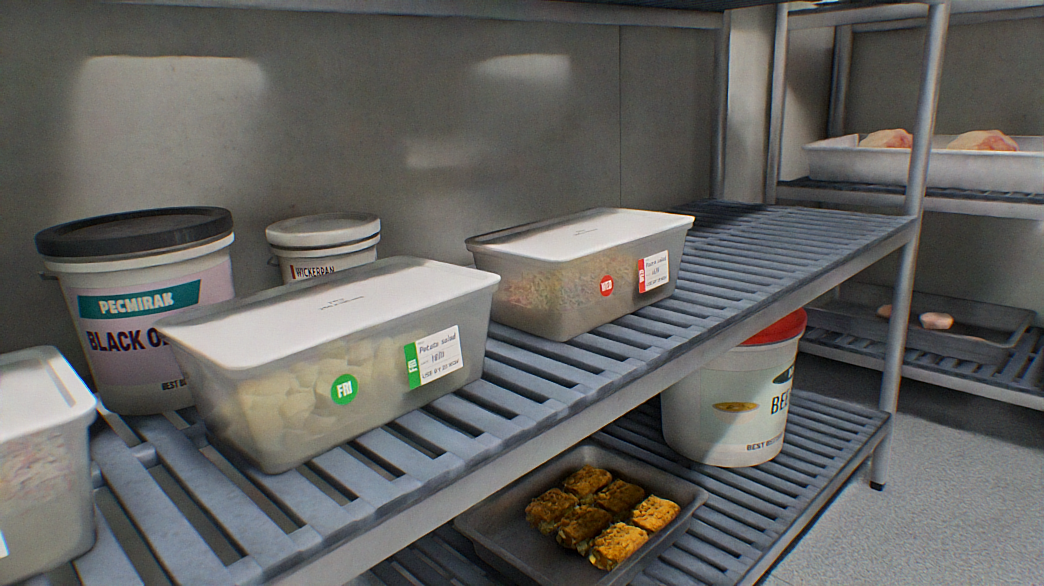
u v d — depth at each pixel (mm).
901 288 1297
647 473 1101
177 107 752
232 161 806
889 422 1375
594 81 1248
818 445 1264
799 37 1814
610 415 633
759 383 1148
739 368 1135
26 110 656
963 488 1429
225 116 790
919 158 1220
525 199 1175
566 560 991
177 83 747
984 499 1389
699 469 1210
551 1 1056
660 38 1370
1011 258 1808
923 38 1828
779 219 1277
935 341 1619
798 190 1698
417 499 476
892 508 1376
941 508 1368
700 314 792
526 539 1042
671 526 956
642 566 947
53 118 673
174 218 655
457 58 1015
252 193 830
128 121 720
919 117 1203
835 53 1980
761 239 1139
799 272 935
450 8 922
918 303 1894
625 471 1134
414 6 881
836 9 1530
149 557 821
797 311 1210
